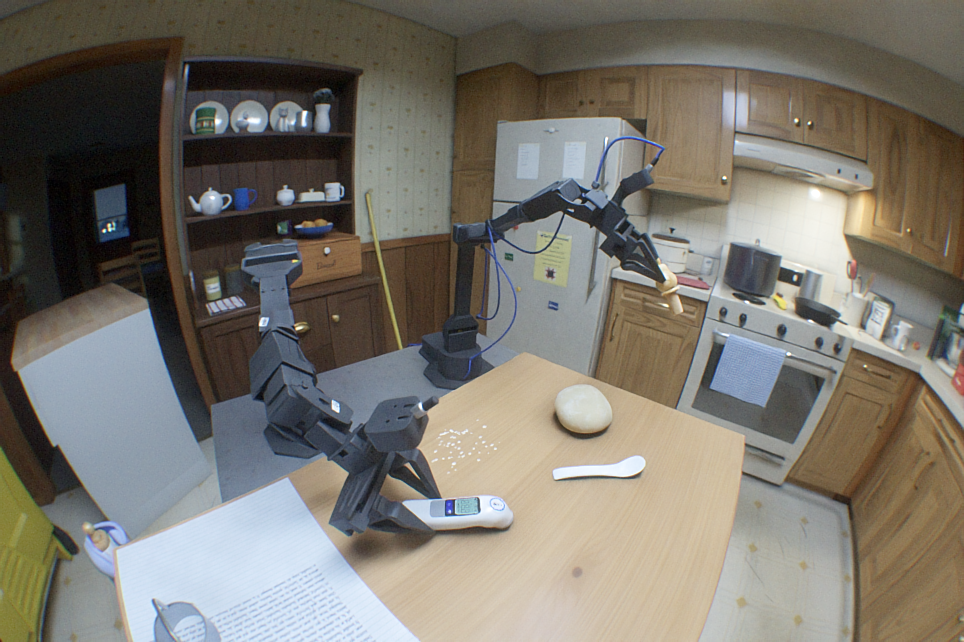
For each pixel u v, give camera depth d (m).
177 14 0.662
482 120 1.989
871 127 0.753
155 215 3.689
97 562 0.270
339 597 0.249
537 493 0.415
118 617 0.359
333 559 0.292
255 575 0.244
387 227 2.025
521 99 1.886
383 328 2.222
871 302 0.977
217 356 1.061
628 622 0.233
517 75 1.790
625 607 0.251
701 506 0.369
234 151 1.172
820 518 0.975
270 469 0.565
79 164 2.252
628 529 0.351
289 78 1.222
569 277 1.738
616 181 1.446
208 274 1.140
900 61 0.437
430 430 0.529
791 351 1.124
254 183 1.303
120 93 1.296
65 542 0.397
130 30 0.521
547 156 1.630
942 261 0.608
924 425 0.535
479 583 0.288
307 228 1.393
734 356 1.263
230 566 0.242
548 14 1.492
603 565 0.305
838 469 0.996
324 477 0.407
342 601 0.246
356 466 0.305
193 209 1.107
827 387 1.013
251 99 1.134
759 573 0.835
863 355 0.890
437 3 1.408
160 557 0.209
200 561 0.231
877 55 0.536
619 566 0.301
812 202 1.297
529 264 1.885
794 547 0.887
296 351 0.353
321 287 1.407
